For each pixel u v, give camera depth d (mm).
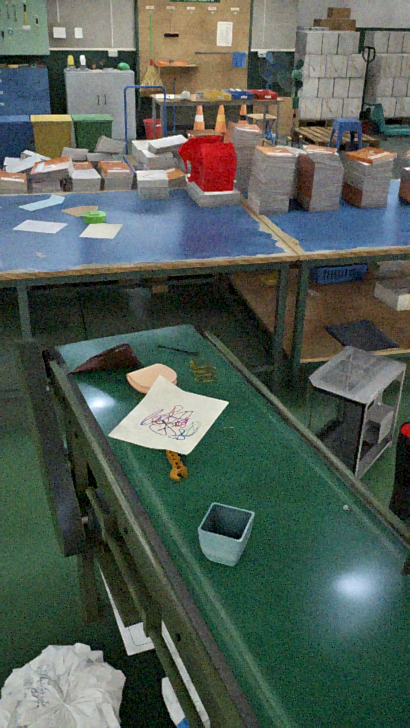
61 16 8996
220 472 1579
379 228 3592
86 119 7337
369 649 1157
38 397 1990
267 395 1896
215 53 9468
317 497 1507
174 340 2177
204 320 4335
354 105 10777
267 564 1326
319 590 1270
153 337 2193
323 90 10576
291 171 3688
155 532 1417
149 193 3996
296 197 4081
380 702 1070
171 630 1254
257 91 8318
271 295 4261
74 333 4131
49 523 2650
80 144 7412
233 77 9775
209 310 4475
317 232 3508
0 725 1791
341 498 1506
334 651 1152
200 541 1293
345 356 3003
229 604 1237
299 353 3485
